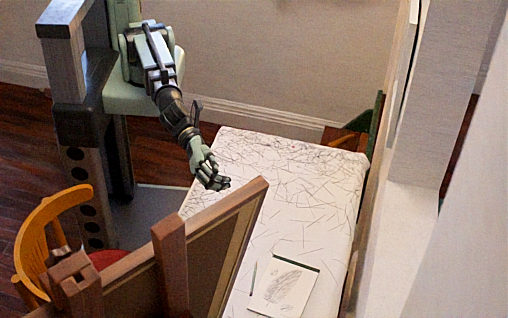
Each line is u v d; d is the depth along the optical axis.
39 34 1.659
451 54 1.286
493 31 2.633
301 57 3.028
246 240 0.995
